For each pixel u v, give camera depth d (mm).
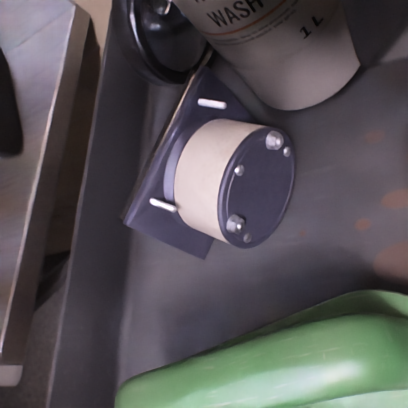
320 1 220
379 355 138
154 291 304
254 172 226
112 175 333
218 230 226
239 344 161
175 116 238
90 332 282
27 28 655
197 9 216
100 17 647
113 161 337
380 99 254
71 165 1063
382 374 137
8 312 431
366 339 140
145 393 174
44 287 517
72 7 617
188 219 241
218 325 263
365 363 136
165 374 173
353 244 232
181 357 270
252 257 267
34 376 1524
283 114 294
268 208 247
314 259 242
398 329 149
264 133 223
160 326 289
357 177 245
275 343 150
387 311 176
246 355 154
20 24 648
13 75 655
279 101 279
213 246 288
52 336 1546
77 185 1162
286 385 142
